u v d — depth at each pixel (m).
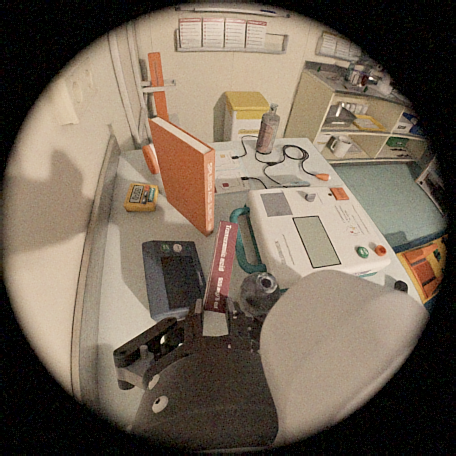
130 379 0.104
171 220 0.470
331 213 0.412
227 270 0.213
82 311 0.286
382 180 1.941
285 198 0.429
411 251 1.248
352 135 2.165
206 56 1.352
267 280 0.243
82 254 0.346
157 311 0.293
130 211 0.473
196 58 1.350
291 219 0.396
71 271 0.302
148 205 0.467
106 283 0.373
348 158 1.930
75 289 0.305
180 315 0.324
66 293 0.278
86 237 0.362
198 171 0.307
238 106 1.397
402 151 2.172
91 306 0.315
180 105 1.618
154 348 0.129
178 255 0.372
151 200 0.471
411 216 1.665
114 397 0.265
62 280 0.274
